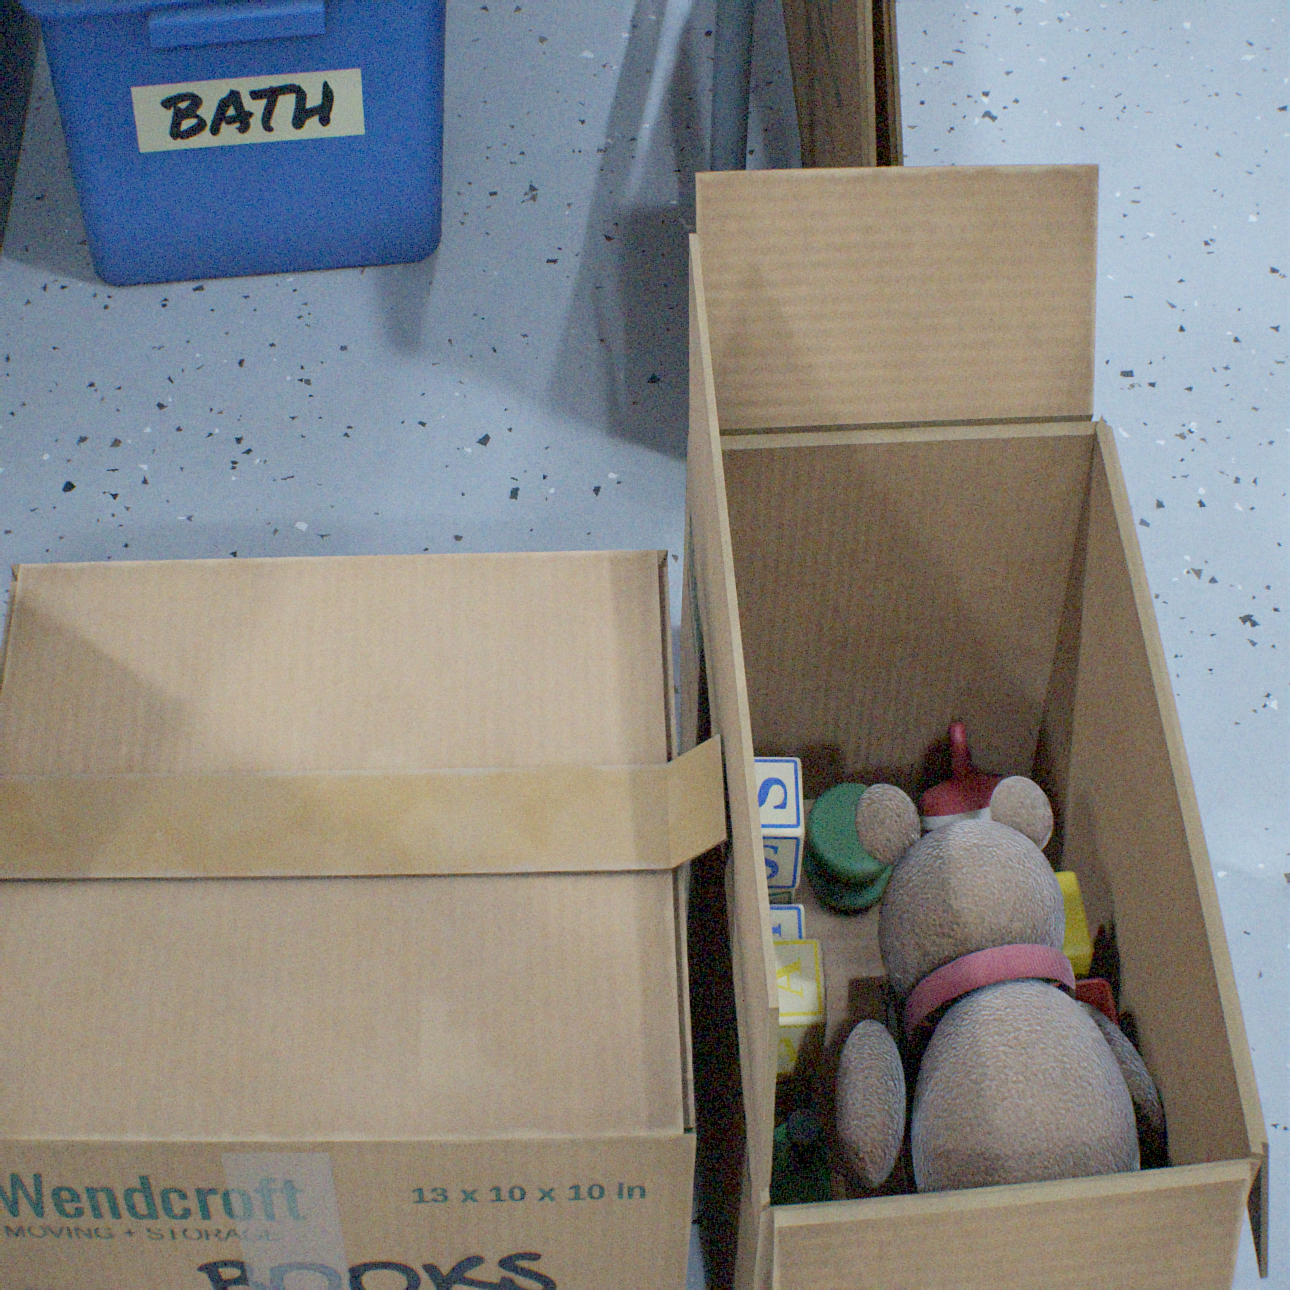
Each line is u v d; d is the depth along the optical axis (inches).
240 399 61.41
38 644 42.93
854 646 51.14
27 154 66.86
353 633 43.25
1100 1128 40.59
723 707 40.79
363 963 39.30
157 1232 39.18
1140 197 66.78
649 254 64.79
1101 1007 46.46
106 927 39.53
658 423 61.21
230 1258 39.81
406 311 63.34
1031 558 49.79
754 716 52.37
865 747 53.39
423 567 44.17
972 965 42.36
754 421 46.82
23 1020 38.43
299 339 62.68
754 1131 38.29
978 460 47.78
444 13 59.17
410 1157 37.80
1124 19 71.51
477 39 69.97
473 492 59.73
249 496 59.51
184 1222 38.98
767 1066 35.17
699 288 42.51
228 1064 38.12
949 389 46.96
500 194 66.05
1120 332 63.60
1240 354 63.29
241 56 58.72
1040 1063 40.81
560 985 39.16
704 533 43.51
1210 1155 40.57
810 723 52.69
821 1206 37.61
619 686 42.70
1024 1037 41.14
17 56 65.77
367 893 40.08
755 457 47.24
